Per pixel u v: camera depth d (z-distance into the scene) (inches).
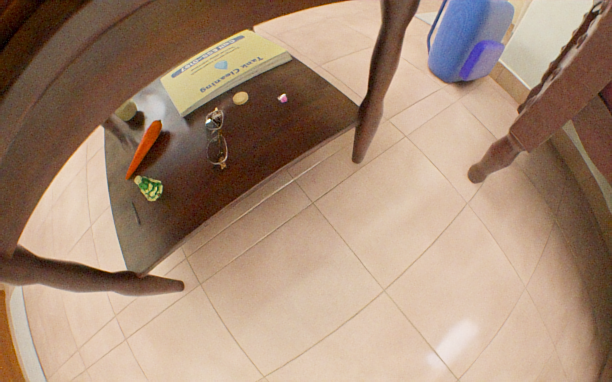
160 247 11.10
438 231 17.74
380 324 15.21
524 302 14.93
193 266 16.60
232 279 16.36
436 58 22.52
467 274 16.34
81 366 11.04
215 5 3.43
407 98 23.16
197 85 14.87
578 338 11.80
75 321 13.16
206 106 14.82
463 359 13.64
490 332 14.28
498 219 18.06
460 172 19.80
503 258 16.67
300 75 15.81
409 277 16.45
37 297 12.82
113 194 12.31
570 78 5.62
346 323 15.29
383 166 19.85
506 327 14.26
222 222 17.98
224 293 15.94
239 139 13.61
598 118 5.21
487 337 14.14
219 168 12.87
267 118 14.19
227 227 17.90
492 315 14.85
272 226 17.90
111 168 13.13
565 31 9.83
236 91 15.28
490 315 14.87
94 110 3.18
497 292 15.57
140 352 13.35
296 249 17.27
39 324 11.25
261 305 15.72
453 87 24.57
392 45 8.43
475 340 14.17
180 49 3.84
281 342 14.73
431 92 23.82
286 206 18.49
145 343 13.77
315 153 20.27
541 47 15.12
